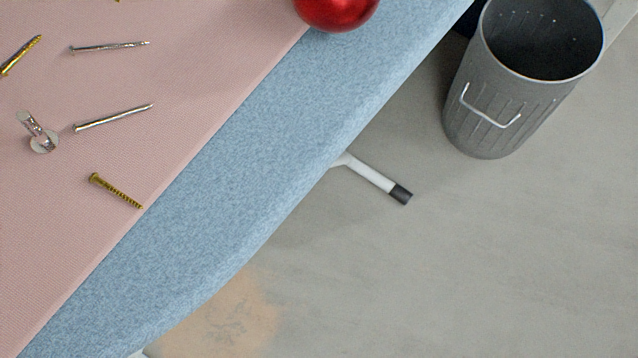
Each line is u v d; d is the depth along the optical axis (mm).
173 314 430
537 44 1300
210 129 471
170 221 448
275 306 1309
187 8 504
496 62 1102
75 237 440
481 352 1293
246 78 486
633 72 1520
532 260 1360
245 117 476
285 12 506
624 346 1307
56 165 457
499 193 1407
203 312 1300
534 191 1412
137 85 480
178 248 442
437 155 1432
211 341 1282
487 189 1409
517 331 1309
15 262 433
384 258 1350
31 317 422
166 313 429
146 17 500
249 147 469
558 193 1412
